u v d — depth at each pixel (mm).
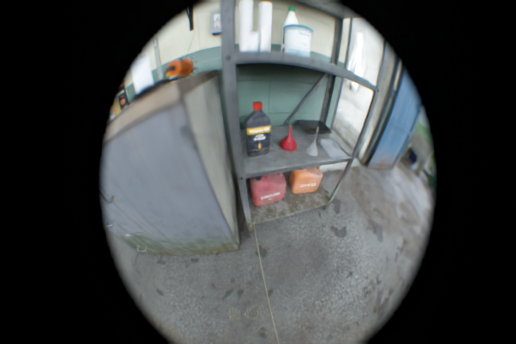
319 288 631
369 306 468
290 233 891
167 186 279
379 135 1157
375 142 1228
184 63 237
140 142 176
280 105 748
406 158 1891
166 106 163
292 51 315
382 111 950
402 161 1742
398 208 986
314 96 743
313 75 639
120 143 147
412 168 1597
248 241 844
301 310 551
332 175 1301
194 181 298
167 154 224
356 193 1141
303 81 661
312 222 947
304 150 648
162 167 238
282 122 835
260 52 247
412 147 1501
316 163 591
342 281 638
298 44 291
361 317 435
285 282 672
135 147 175
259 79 609
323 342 389
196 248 590
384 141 1155
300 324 492
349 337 366
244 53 240
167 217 362
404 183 1280
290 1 303
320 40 477
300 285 655
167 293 510
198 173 286
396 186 1228
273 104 734
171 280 579
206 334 408
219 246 622
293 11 298
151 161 216
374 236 820
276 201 926
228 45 212
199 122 267
